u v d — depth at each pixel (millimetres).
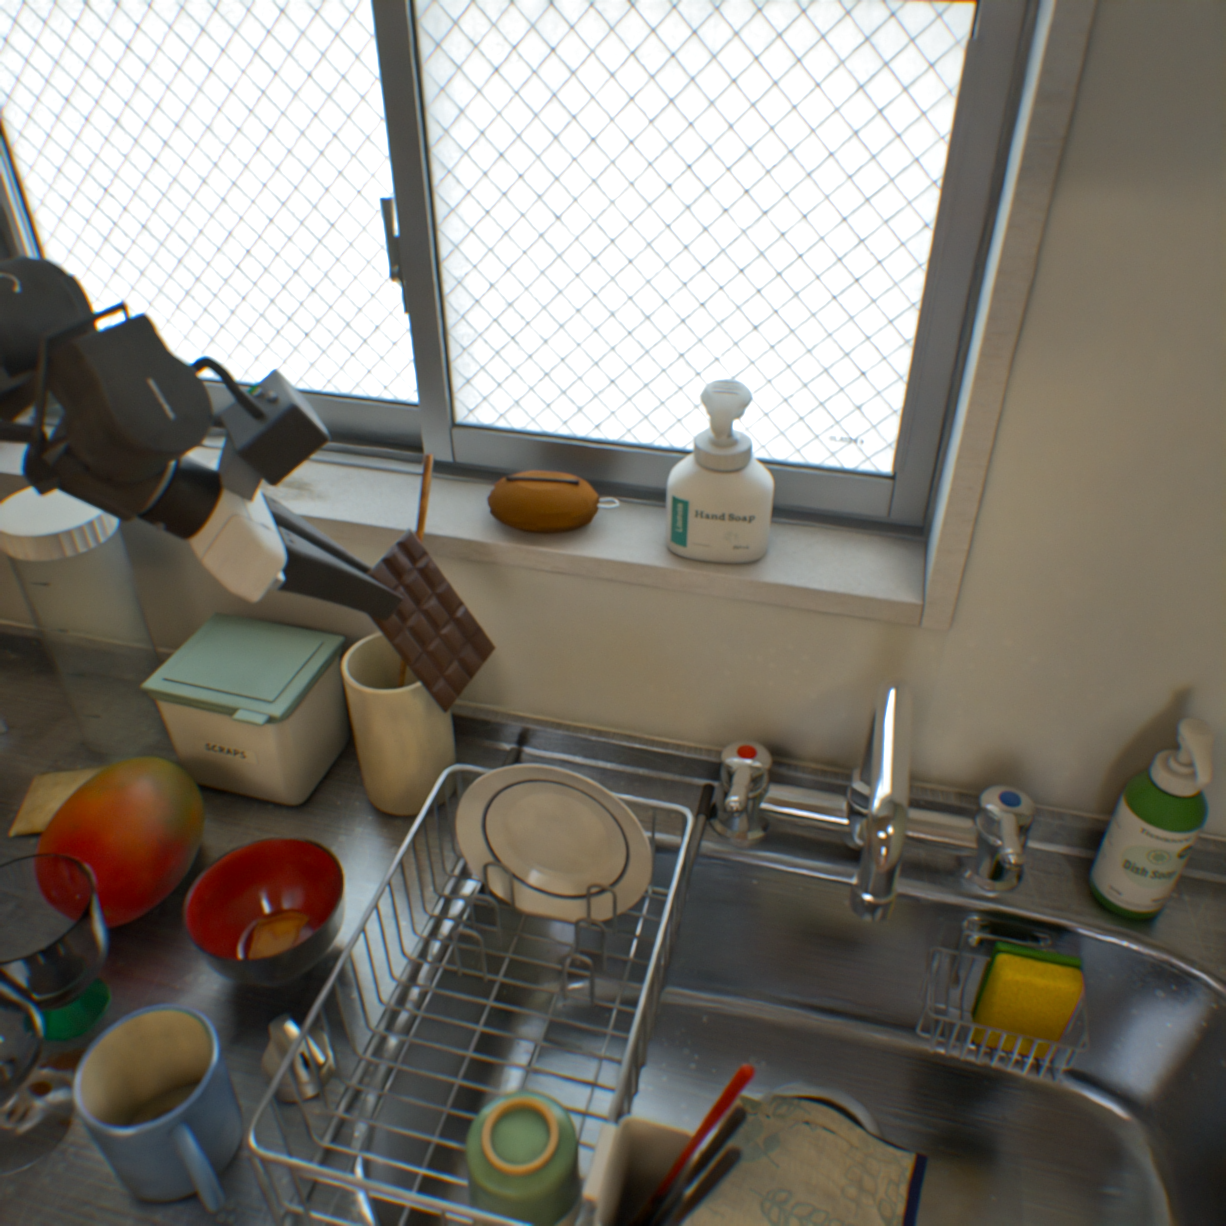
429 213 816
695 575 827
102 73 853
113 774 814
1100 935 813
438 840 885
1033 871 858
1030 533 739
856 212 741
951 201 703
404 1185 758
